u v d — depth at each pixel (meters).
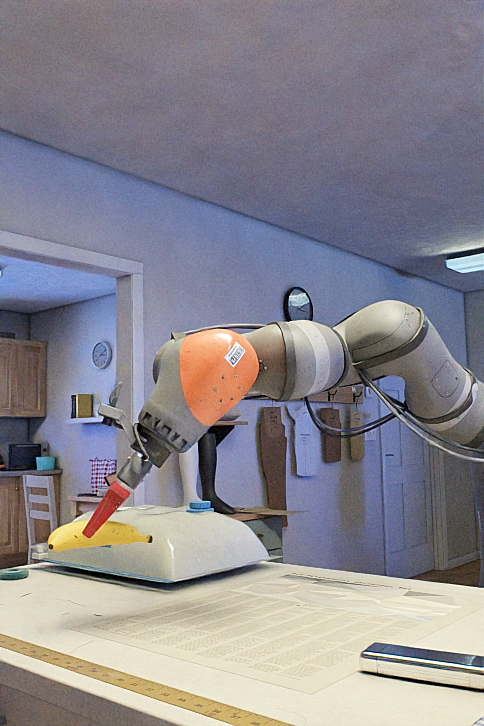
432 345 1.279
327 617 1.061
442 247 5.183
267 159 3.479
